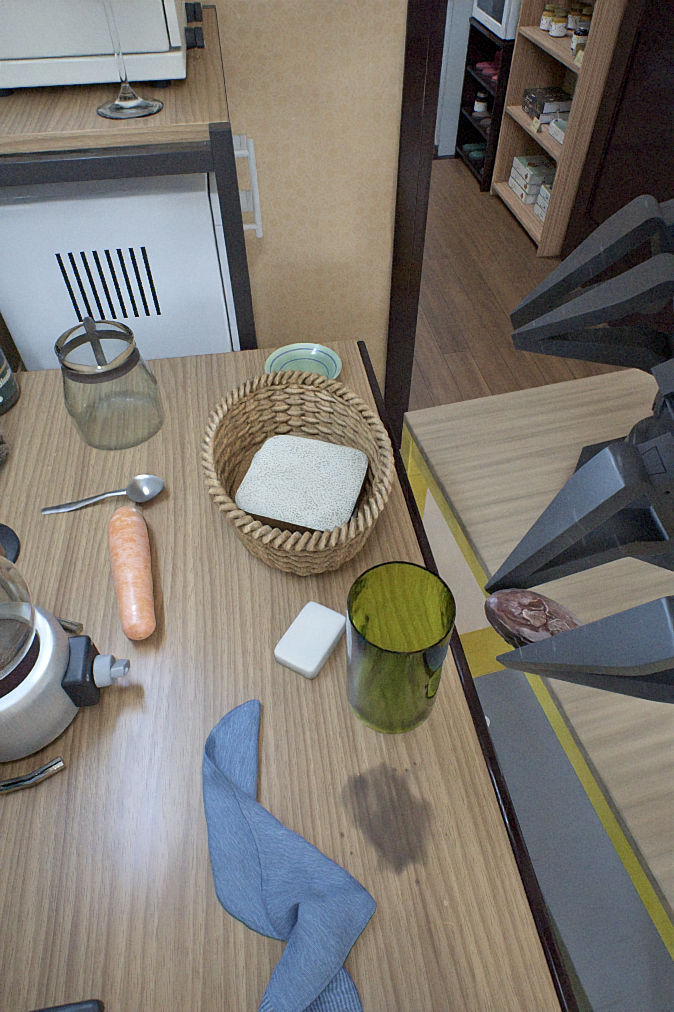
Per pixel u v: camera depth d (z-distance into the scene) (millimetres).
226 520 642
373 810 480
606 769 548
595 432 836
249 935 428
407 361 1743
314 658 547
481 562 707
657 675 219
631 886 976
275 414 741
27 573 629
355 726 524
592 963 912
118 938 428
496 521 735
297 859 450
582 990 898
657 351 290
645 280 266
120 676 516
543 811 1048
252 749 501
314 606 583
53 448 749
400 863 456
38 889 447
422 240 1491
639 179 2156
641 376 915
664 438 228
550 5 2602
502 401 880
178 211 834
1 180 698
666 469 222
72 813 480
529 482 776
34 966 418
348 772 499
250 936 428
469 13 3124
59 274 871
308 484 645
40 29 710
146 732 521
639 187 2160
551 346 310
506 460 802
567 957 927
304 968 397
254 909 434
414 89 1252
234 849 453
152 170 714
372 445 675
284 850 453
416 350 2344
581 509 234
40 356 958
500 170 3158
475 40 3179
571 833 1026
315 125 1282
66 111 733
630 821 520
